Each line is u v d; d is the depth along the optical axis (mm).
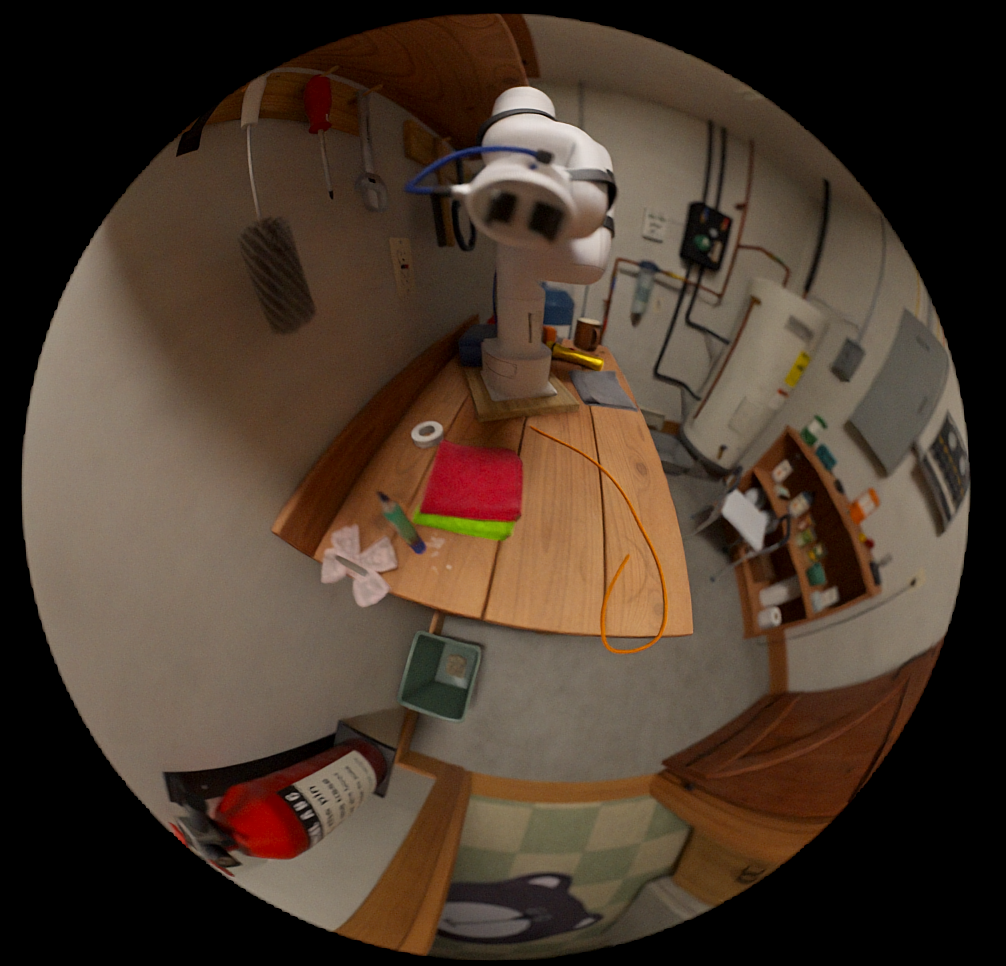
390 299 292
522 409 381
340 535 241
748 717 360
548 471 317
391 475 316
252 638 140
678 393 1424
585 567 233
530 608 209
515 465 302
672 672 689
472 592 220
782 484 788
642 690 667
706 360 1131
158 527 59
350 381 274
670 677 676
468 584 225
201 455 98
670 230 589
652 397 1536
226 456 124
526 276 249
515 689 735
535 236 92
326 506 253
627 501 280
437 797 301
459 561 241
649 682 684
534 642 860
